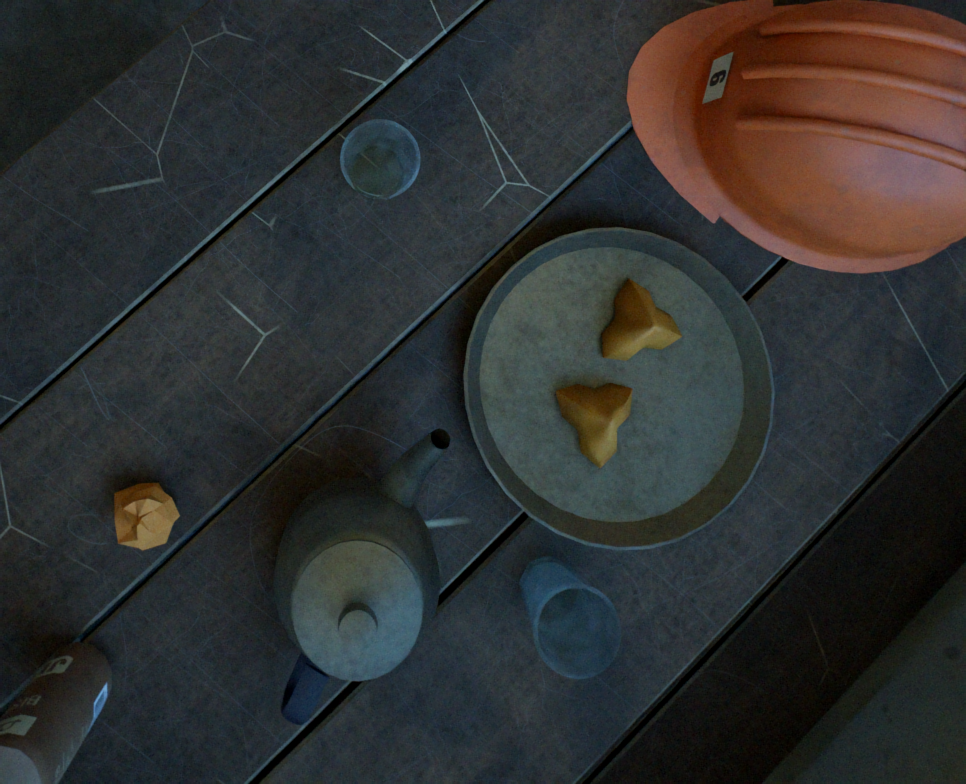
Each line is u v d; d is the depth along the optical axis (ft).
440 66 2.357
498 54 2.365
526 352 2.219
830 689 3.008
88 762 2.055
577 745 2.073
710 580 2.141
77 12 4.890
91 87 4.816
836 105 1.915
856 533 3.098
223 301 2.243
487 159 2.315
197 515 2.152
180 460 2.174
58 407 2.192
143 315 2.234
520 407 2.195
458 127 2.329
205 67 2.349
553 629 2.117
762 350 2.170
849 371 2.232
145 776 2.051
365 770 2.058
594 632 2.117
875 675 3.107
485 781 2.057
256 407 2.198
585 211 2.297
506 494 2.172
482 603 2.125
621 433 2.187
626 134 2.357
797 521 2.167
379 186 2.299
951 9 2.409
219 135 2.317
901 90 1.861
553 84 2.352
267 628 2.110
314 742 2.067
